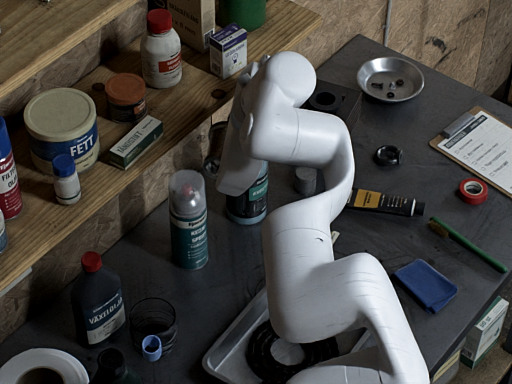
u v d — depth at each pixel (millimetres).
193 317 1928
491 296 1970
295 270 1308
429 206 2111
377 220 2086
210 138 1713
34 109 1552
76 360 1799
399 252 2032
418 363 1289
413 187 2145
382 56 2412
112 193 1569
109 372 1574
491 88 3467
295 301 1287
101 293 1794
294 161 1462
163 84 1694
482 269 2006
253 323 1911
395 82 2335
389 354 1263
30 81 1628
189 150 2109
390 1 2505
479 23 3094
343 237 2056
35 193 1553
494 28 3221
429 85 2349
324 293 1273
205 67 1740
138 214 2067
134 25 1774
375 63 2352
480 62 3260
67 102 1563
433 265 2011
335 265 1288
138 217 2072
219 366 1852
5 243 1477
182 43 1780
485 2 3055
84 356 1868
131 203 2028
